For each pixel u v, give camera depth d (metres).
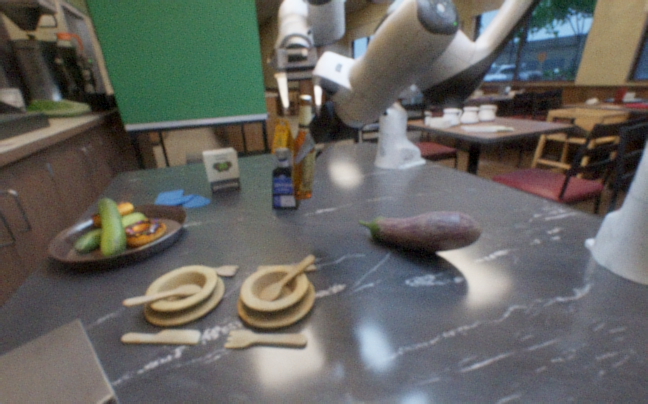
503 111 4.423
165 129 1.941
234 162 0.980
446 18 0.345
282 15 0.755
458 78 0.429
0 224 0.850
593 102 2.742
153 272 0.603
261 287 0.518
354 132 0.527
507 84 4.448
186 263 0.629
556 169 2.854
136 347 0.431
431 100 0.473
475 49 0.427
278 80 0.676
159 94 1.840
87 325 0.475
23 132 1.161
